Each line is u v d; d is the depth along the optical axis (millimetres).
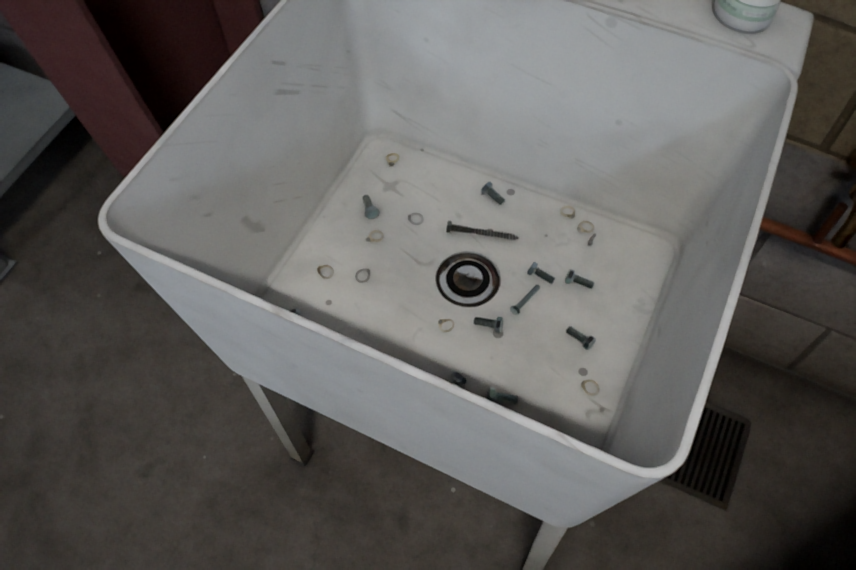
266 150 853
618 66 807
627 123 865
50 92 1671
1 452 1424
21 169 1578
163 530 1340
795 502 1326
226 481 1384
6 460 1415
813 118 939
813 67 875
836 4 791
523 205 1016
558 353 899
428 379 554
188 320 775
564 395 870
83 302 1596
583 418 855
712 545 1294
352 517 1342
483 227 999
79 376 1505
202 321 745
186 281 630
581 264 963
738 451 1376
